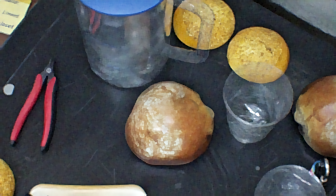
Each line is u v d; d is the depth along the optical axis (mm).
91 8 812
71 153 972
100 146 976
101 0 812
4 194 925
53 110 980
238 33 1013
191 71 1015
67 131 982
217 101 1000
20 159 968
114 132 983
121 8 810
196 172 966
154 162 953
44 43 1026
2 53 1019
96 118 989
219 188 959
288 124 991
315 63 1022
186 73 1014
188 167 968
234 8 1049
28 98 984
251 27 1014
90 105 995
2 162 942
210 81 1010
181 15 1012
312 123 948
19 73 1010
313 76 1015
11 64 1014
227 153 976
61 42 1026
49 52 1021
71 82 1006
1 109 991
